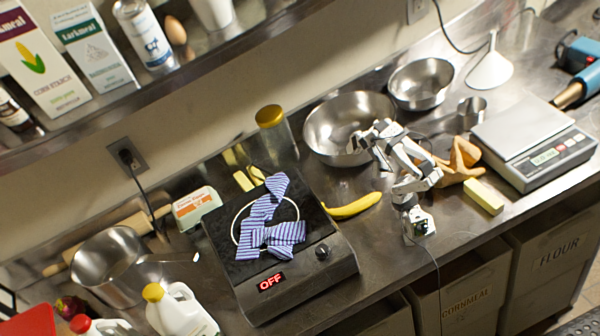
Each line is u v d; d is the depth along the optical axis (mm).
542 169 1139
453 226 1187
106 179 1382
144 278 1303
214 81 1303
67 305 1289
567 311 1944
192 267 1359
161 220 1502
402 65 1473
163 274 1375
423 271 1169
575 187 1172
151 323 1071
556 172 1155
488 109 1363
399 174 1328
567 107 1284
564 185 1160
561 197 1179
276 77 1366
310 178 1418
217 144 1443
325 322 1158
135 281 1282
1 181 1282
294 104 1451
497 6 1478
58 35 1003
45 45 1007
